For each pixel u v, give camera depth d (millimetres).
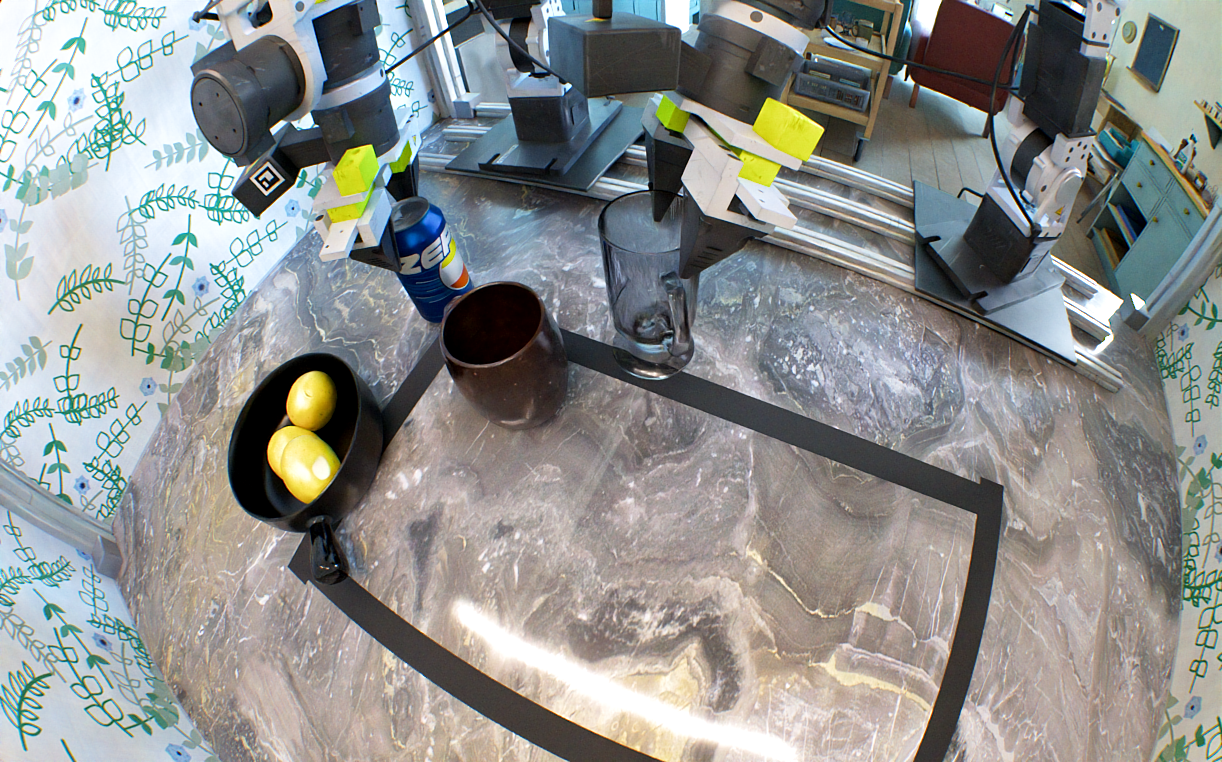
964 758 196
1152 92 1086
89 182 194
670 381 382
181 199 332
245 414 323
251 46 137
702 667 265
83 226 206
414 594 295
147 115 233
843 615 274
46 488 194
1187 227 819
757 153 190
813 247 442
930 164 2020
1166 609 197
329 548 271
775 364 386
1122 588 231
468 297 311
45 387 193
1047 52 194
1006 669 228
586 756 234
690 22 3325
